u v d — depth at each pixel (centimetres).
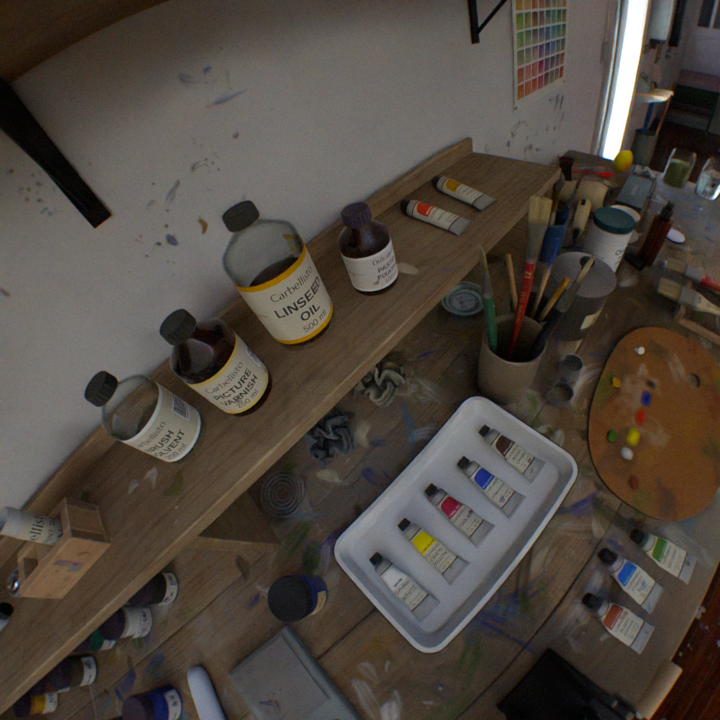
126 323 30.8
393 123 41.1
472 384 49.5
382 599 33.0
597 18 63.1
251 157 31.1
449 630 28.4
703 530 25.5
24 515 18.4
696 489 28.3
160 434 24.1
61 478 28.7
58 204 20.4
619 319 47.5
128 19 15.7
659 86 232.3
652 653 20.3
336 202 42.7
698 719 39.0
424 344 57.1
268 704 26.6
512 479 38.9
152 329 33.5
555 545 32.3
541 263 60.7
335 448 46.7
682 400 35.5
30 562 20.5
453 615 30.9
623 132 155.9
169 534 23.7
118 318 29.8
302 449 51.2
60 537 20.8
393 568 34.7
